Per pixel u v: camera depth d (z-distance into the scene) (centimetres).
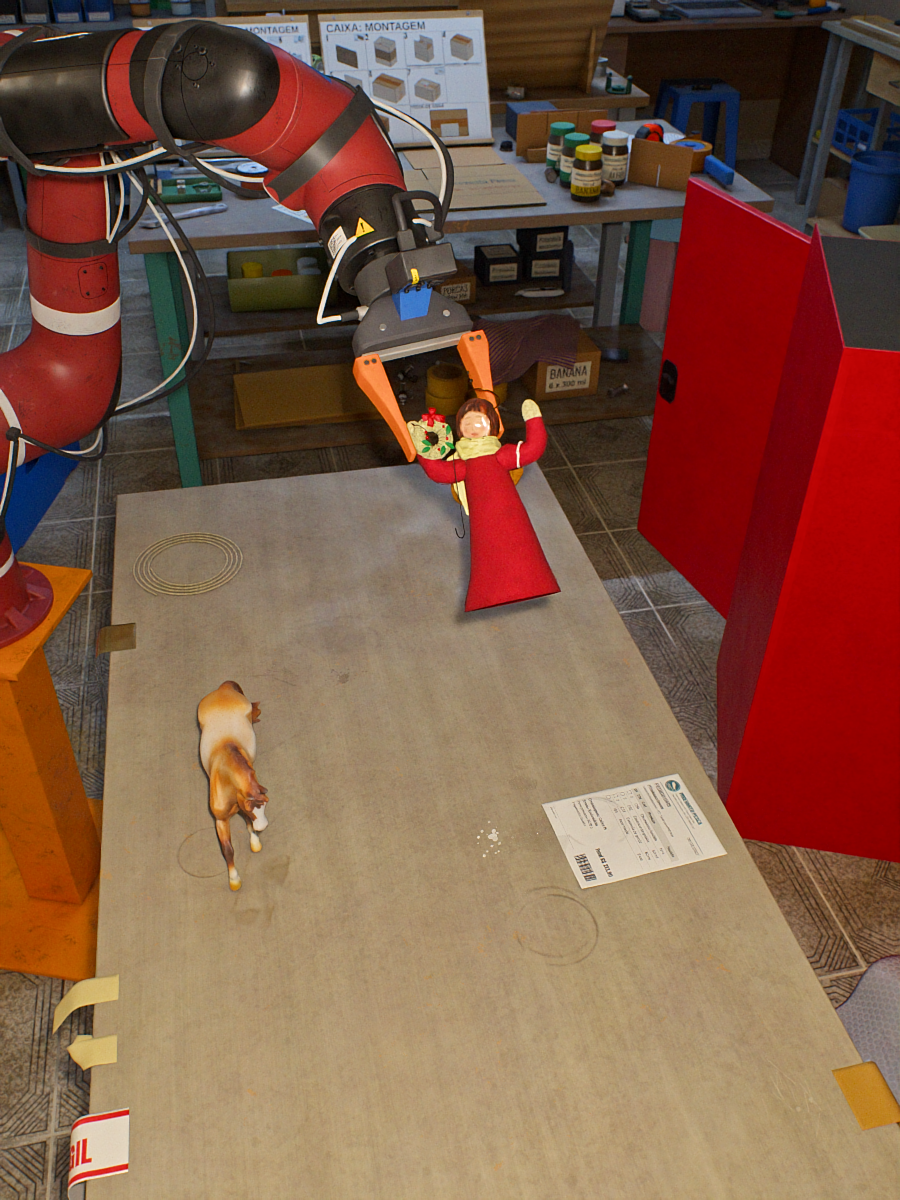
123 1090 82.4
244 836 101.9
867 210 403.2
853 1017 163.1
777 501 182.4
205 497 148.1
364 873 98.6
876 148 431.1
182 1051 84.9
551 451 315.2
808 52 500.8
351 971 90.7
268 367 307.7
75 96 84.0
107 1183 77.1
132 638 124.4
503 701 116.8
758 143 543.7
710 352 220.3
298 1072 83.7
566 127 257.1
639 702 116.9
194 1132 80.0
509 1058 84.8
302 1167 78.1
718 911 95.8
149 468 305.3
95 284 127.0
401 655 122.6
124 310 391.4
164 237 227.2
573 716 115.1
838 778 188.8
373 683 118.8
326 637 124.9
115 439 318.0
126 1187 76.9
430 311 86.3
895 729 179.5
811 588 165.8
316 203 87.9
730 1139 80.0
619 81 316.0
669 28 441.6
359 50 272.9
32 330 133.5
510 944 92.9
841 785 189.6
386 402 83.7
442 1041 85.8
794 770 189.6
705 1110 81.7
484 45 278.7
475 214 240.7
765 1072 84.1
